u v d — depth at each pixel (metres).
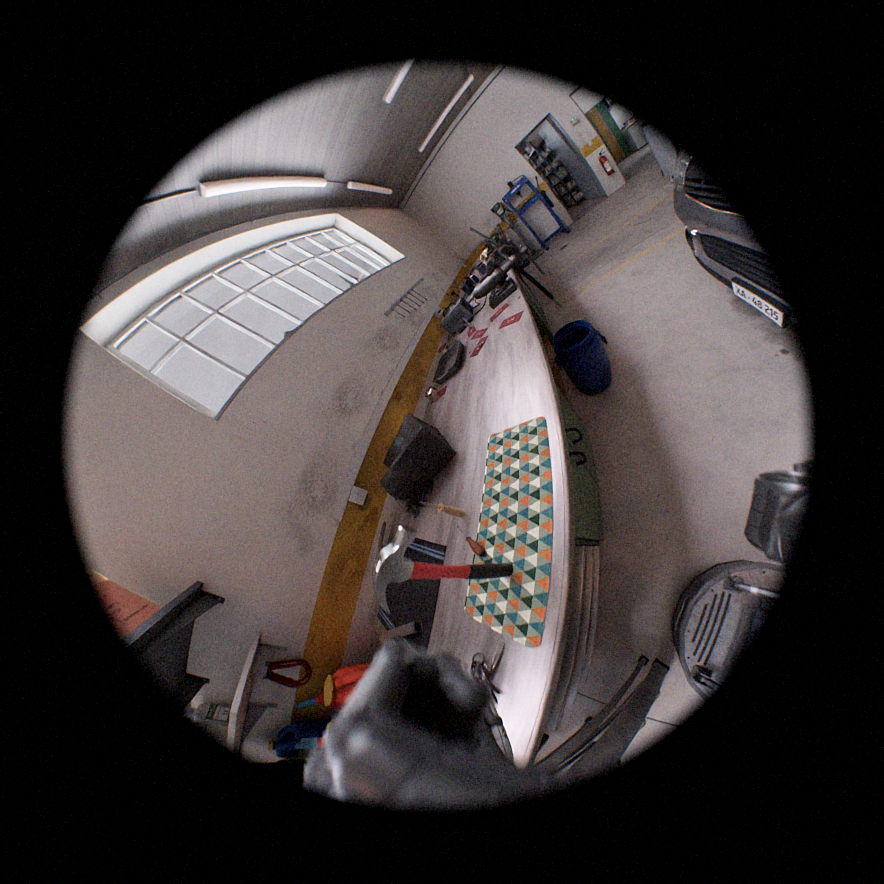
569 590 0.246
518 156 1.444
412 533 0.227
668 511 0.507
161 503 0.319
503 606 0.313
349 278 1.546
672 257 0.630
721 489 0.328
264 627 0.419
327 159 0.746
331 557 0.721
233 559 0.458
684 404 0.567
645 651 0.284
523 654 0.221
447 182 2.168
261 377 0.729
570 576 0.259
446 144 1.459
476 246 3.377
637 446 0.751
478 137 1.265
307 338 0.936
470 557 0.463
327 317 1.055
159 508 0.308
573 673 0.261
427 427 0.884
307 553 0.664
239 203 0.522
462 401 0.938
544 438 0.450
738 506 0.245
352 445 0.963
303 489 0.746
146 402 0.324
